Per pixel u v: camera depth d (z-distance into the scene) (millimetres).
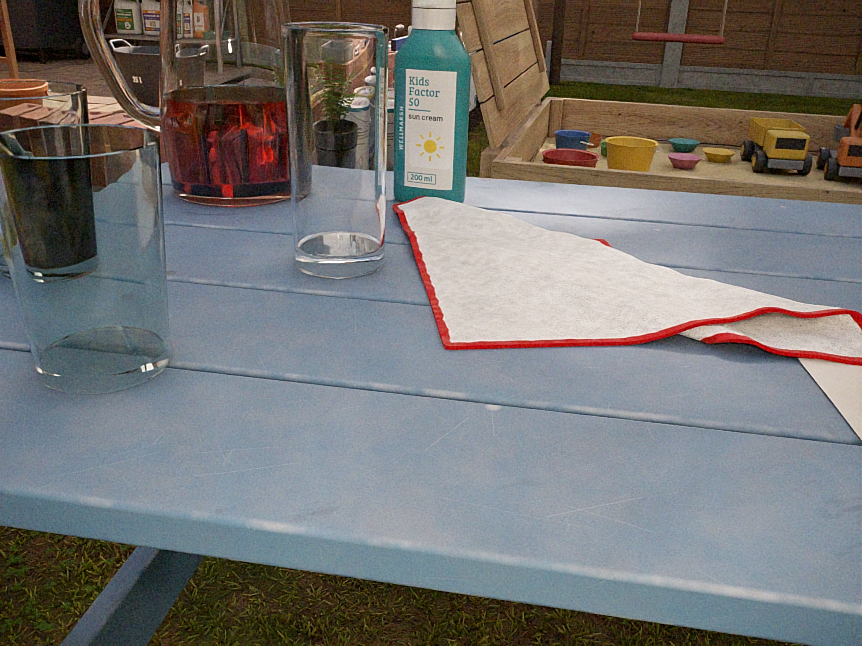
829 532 288
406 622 932
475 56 1944
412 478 311
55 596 943
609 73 5513
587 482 312
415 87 629
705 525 290
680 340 437
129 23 5607
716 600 262
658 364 409
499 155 2078
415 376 389
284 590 972
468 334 430
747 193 1898
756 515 296
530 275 494
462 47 623
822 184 2497
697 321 430
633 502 301
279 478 309
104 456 319
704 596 262
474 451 330
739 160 2789
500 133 2072
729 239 608
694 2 5225
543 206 678
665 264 553
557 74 5336
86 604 937
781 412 367
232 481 306
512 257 517
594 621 939
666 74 5398
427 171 653
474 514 292
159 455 321
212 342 417
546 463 324
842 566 272
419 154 649
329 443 332
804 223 654
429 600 960
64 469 310
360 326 441
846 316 441
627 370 402
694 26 5280
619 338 431
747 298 453
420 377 388
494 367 400
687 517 294
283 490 302
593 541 280
